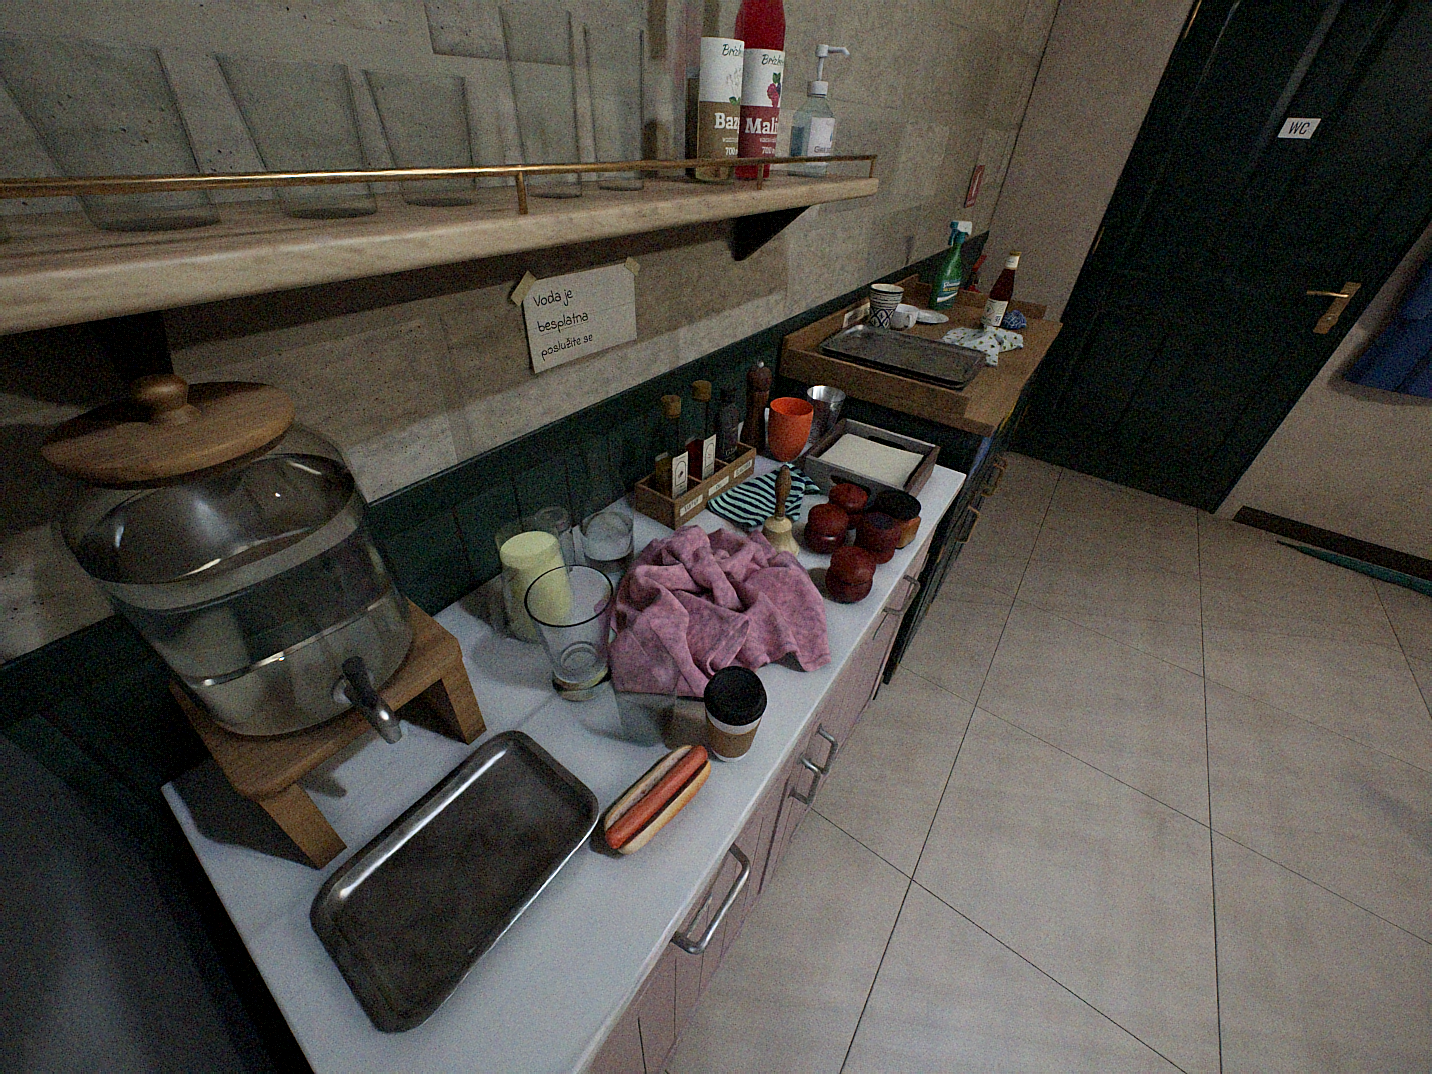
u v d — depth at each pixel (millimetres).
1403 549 2306
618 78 694
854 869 1314
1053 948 1202
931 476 1121
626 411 937
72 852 412
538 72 609
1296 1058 1072
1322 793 1517
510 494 805
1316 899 1301
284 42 437
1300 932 1245
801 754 848
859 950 1185
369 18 473
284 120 451
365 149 503
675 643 665
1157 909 1271
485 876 502
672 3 716
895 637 1443
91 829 470
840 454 1081
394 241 371
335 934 451
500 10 552
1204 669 1862
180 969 440
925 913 1246
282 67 439
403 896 487
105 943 366
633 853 524
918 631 1949
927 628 1963
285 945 456
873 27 1133
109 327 352
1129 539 2453
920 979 1148
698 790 555
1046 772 1535
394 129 516
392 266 376
